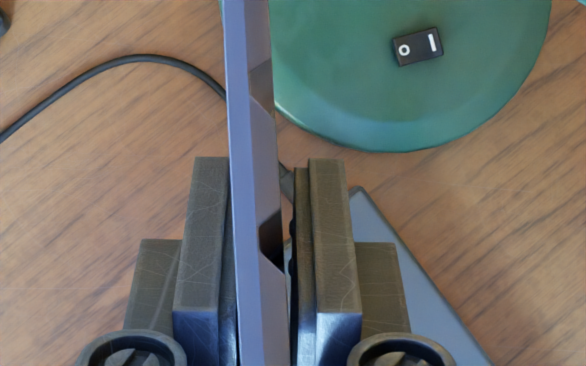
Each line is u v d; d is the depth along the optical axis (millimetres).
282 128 505
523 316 523
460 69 491
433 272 516
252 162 115
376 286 132
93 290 494
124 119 495
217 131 501
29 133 489
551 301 525
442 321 495
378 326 124
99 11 492
